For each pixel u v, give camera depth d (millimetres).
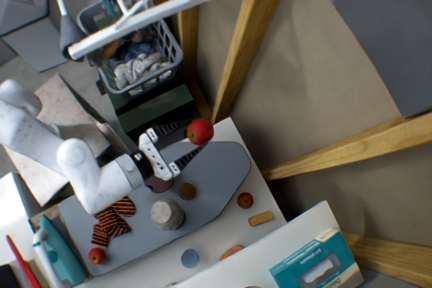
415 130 353
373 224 726
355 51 515
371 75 505
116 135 1864
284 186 1332
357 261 712
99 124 1855
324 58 621
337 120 691
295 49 715
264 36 833
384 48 347
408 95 344
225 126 1156
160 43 1690
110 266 913
